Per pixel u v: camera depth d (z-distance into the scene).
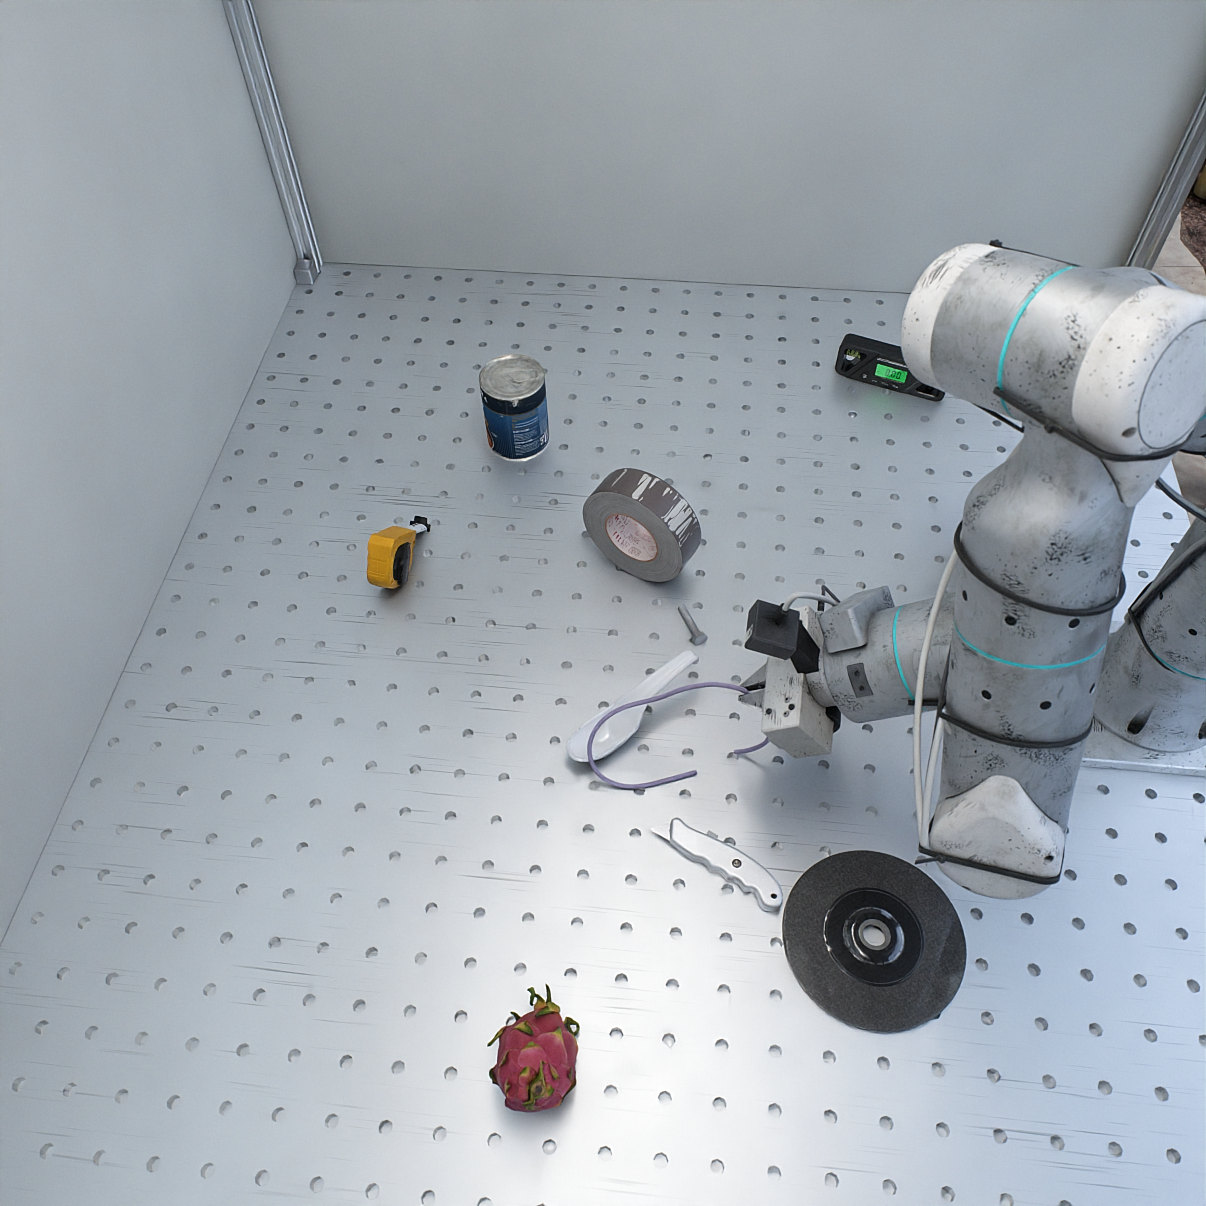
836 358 1.542
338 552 1.340
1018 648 0.706
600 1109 0.948
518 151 1.506
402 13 1.367
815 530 1.348
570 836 1.105
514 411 1.357
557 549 1.337
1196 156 1.379
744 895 1.064
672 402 1.494
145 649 1.256
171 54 1.238
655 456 1.431
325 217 1.632
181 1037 0.991
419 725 1.188
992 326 0.645
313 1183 0.926
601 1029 0.989
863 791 1.130
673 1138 0.933
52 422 1.064
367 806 1.129
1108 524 0.649
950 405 1.480
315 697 1.212
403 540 1.270
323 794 1.139
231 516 1.379
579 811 1.122
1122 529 0.659
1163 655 1.055
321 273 1.684
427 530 1.356
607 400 1.510
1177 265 2.936
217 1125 0.946
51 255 1.042
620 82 1.409
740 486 1.403
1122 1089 0.951
